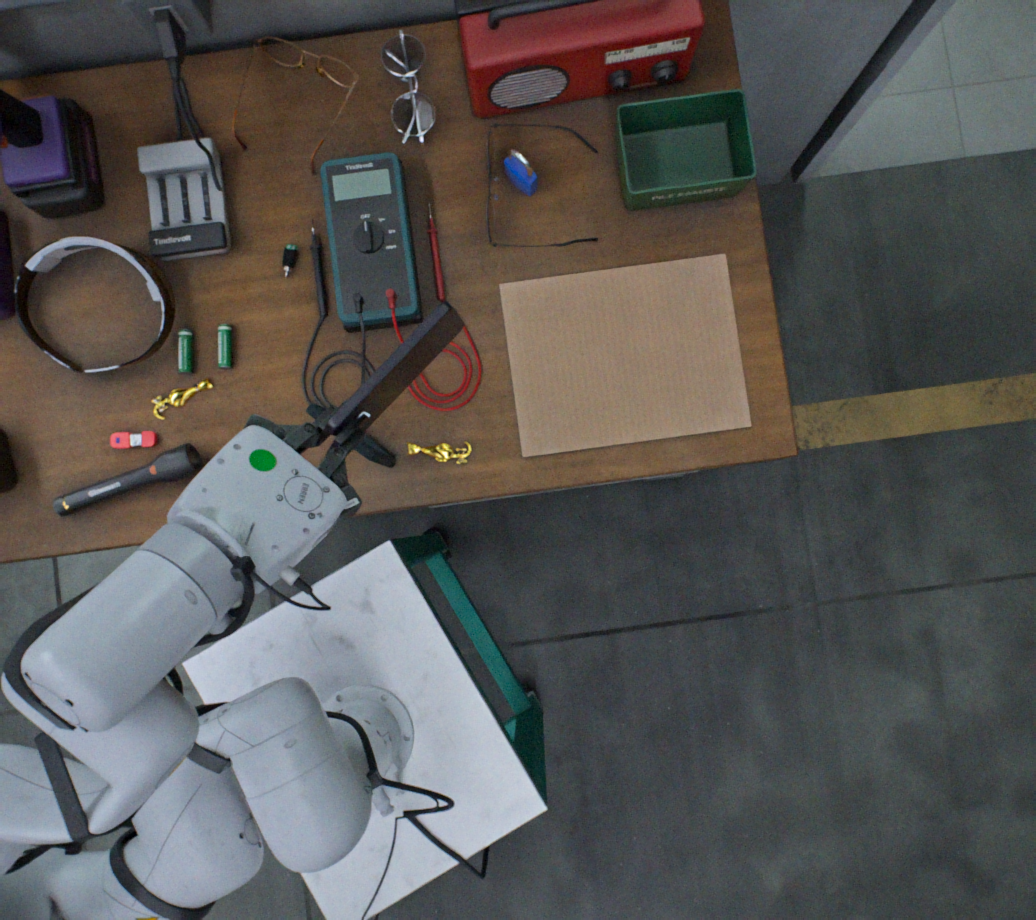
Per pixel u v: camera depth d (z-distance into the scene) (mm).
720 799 1755
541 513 1793
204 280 1034
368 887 1100
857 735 1761
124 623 577
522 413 1019
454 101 1045
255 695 826
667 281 1026
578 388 1020
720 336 1022
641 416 1017
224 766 815
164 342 1022
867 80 1419
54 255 1014
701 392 1018
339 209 989
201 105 1047
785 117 1509
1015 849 1745
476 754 1109
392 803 1106
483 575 1786
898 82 1840
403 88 1046
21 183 963
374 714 1047
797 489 1792
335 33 1085
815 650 1772
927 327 1810
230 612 685
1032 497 1787
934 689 1765
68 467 1022
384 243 987
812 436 1797
